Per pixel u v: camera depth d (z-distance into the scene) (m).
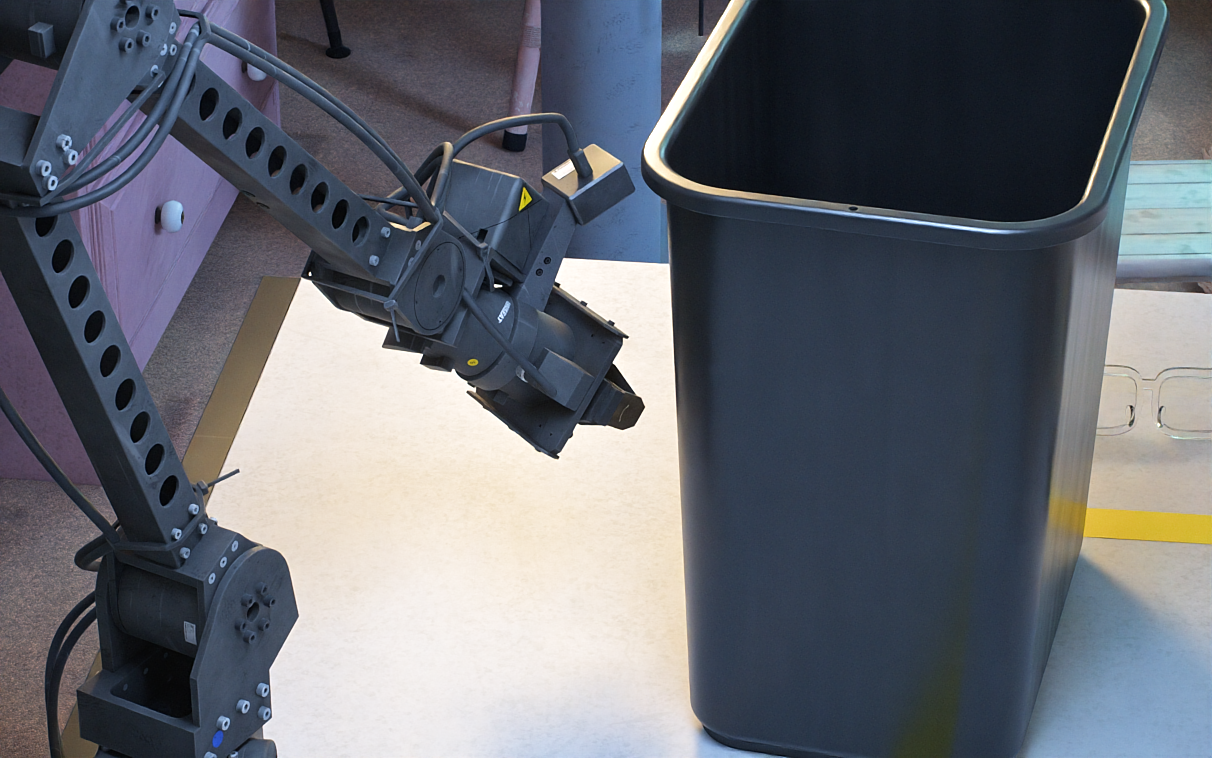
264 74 4.674
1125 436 2.505
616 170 2.204
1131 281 3.114
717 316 2.016
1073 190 2.282
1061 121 2.265
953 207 2.310
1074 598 2.326
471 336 2.189
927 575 2.068
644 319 2.656
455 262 2.134
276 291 2.702
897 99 2.288
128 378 1.911
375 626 2.301
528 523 2.408
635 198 4.489
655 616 2.309
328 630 2.297
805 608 2.104
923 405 2.009
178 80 1.814
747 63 2.190
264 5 4.774
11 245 1.799
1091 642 2.282
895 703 2.122
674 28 5.357
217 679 2.000
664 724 2.205
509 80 5.199
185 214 4.442
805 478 2.056
